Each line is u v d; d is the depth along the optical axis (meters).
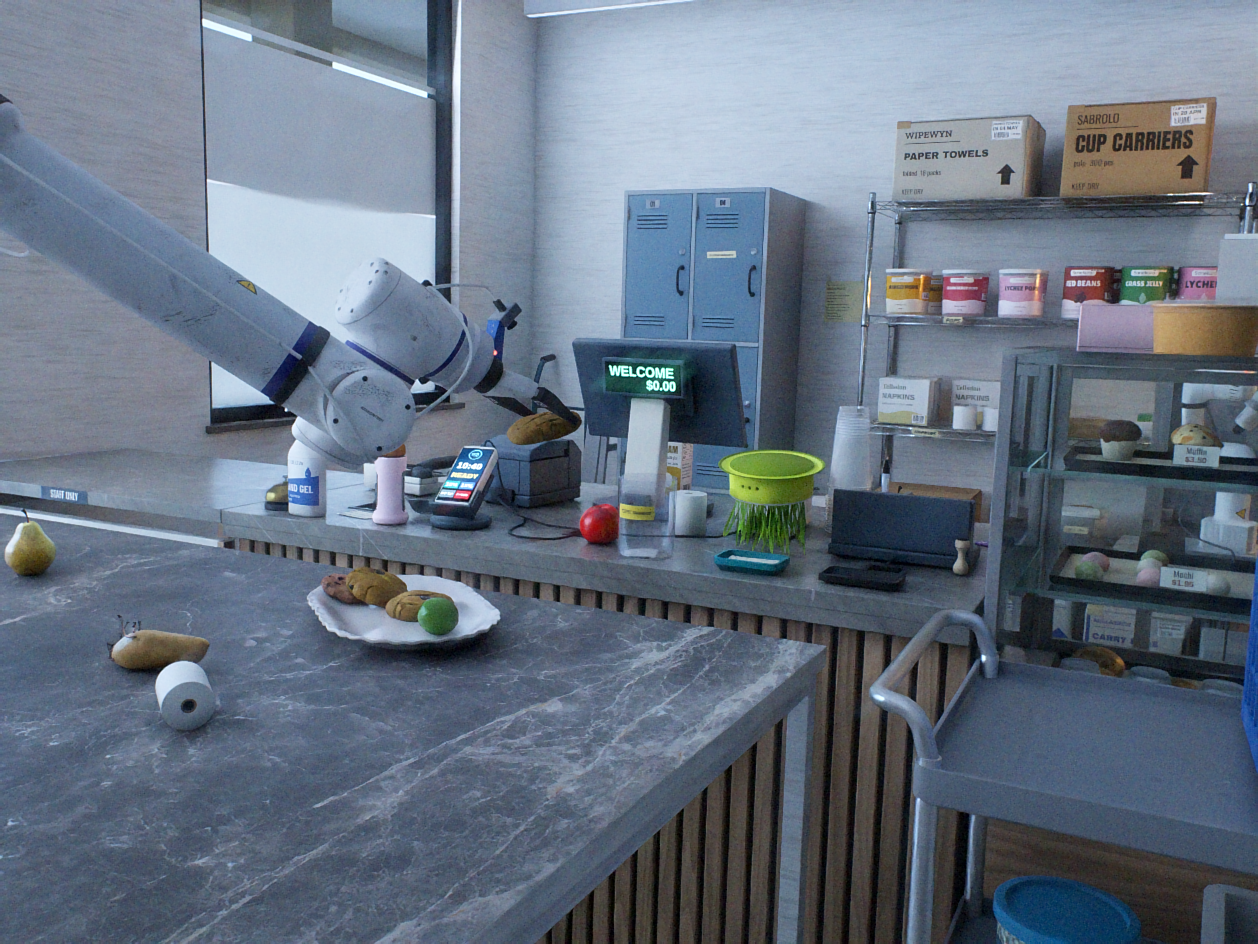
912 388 4.117
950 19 4.289
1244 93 3.900
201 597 1.832
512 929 0.913
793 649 1.637
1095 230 4.145
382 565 2.198
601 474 4.628
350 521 2.228
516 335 5.114
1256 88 3.884
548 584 2.034
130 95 3.177
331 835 1.019
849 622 1.755
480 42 4.673
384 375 1.249
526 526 2.230
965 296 3.986
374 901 0.908
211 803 1.078
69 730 1.253
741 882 1.927
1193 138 3.612
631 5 4.516
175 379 3.396
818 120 4.547
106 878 0.935
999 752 1.279
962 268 4.363
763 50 4.616
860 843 1.825
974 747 1.292
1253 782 1.221
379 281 1.363
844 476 2.231
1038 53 4.168
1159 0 3.982
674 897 1.990
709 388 2.345
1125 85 4.055
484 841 1.015
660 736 1.281
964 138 3.909
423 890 0.927
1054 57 4.146
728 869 1.936
